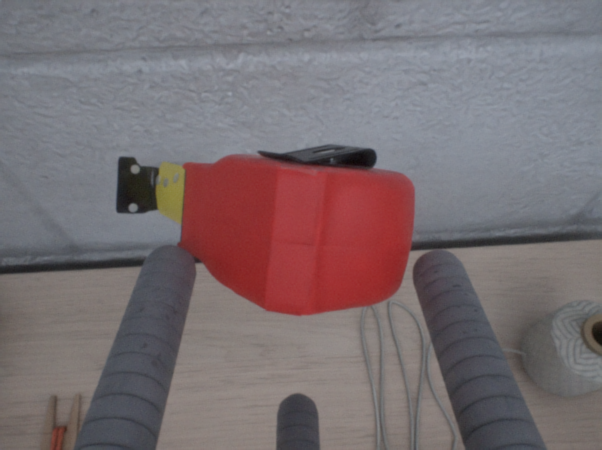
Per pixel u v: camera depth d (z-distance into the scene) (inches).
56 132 10.27
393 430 12.47
